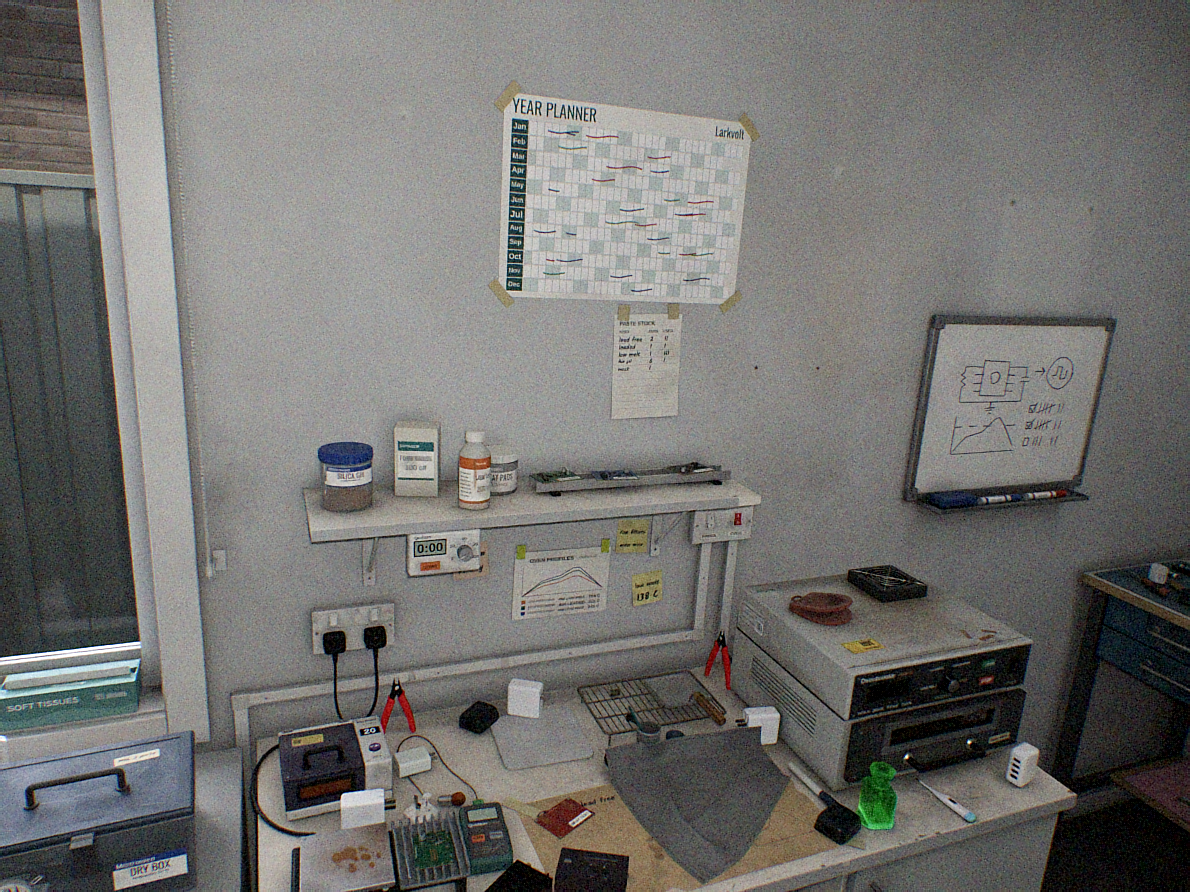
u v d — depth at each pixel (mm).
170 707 1490
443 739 1598
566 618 1777
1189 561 2501
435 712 1683
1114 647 2316
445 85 1407
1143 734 2738
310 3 1301
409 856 1231
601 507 1490
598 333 1632
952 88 1792
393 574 1603
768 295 1755
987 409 2066
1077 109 1938
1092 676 2412
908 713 1504
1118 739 2690
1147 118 2028
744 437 1827
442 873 1195
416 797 1354
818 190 1734
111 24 1199
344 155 1376
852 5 1652
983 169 1881
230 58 1280
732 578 1898
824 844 1381
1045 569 2330
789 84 1645
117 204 1351
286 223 1371
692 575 1873
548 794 1462
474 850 1284
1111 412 2261
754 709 1638
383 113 1382
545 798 1451
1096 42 1907
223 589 1488
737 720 1635
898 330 1910
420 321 1495
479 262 1507
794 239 1743
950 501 2016
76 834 1117
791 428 1869
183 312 1348
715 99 1595
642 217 1602
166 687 1478
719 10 1552
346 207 1399
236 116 1304
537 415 1629
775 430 1854
